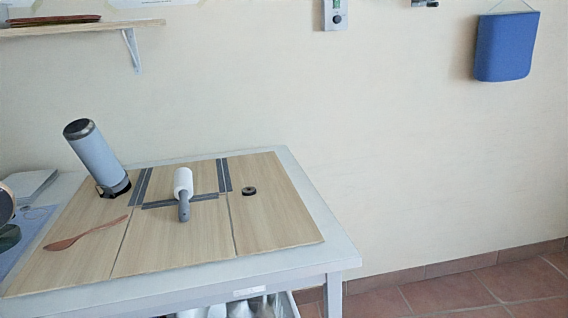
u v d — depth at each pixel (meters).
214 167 1.238
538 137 1.740
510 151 1.733
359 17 1.371
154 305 0.705
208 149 1.424
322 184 1.582
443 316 1.664
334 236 0.841
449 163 1.684
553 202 1.905
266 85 1.386
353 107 1.490
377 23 1.393
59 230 0.916
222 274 0.741
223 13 1.269
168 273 0.754
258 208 0.959
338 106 1.475
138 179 1.182
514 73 1.440
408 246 1.803
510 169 1.771
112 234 0.883
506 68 1.423
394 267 1.830
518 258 1.981
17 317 0.664
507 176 1.782
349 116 1.500
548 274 1.873
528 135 1.723
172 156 1.404
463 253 1.896
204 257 0.777
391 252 1.793
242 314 1.189
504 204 1.839
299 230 0.850
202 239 0.840
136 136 1.350
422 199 1.722
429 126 1.595
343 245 0.807
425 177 1.683
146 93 1.306
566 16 1.551
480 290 1.798
